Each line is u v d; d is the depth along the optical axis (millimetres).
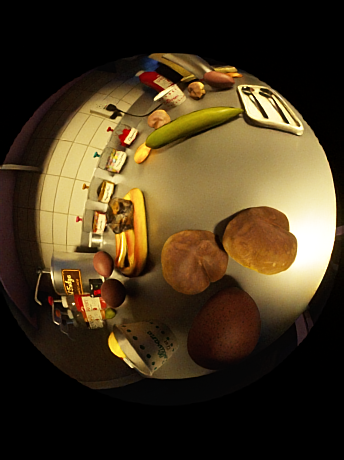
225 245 59
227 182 93
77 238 415
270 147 53
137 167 238
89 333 329
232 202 89
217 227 99
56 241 338
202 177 114
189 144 131
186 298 112
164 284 139
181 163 139
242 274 76
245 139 73
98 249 445
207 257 77
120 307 245
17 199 119
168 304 129
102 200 321
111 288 183
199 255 77
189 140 131
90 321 313
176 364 92
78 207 377
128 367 211
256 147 66
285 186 50
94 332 356
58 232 337
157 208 164
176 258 77
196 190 119
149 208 179
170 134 123
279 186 55
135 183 230
